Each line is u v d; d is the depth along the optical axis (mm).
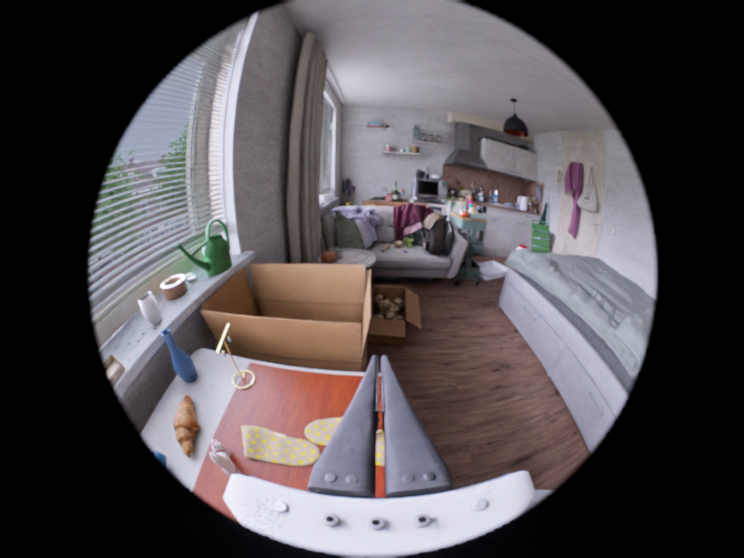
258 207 1029
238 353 600
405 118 3117
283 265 842
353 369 610
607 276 1242
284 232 1422
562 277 1179
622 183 1137
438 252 2132
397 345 1585
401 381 1286
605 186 1469
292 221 1375
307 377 468
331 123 2722
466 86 1796
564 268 1383
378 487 235
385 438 90
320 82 1262
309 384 449
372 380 143
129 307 366
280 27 605
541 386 1072
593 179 1651
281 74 896
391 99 2651
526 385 1117
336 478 61
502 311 1980
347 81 1985
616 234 1416
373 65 1567
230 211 812
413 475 62
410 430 92
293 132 1150
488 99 2006
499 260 3349
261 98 795
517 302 1717
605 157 1307
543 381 1106
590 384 689
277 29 593
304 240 1561
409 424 96
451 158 3105
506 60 962
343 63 1502
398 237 2472
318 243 1811
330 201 2615
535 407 932
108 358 191
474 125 2943
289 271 849
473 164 2957
